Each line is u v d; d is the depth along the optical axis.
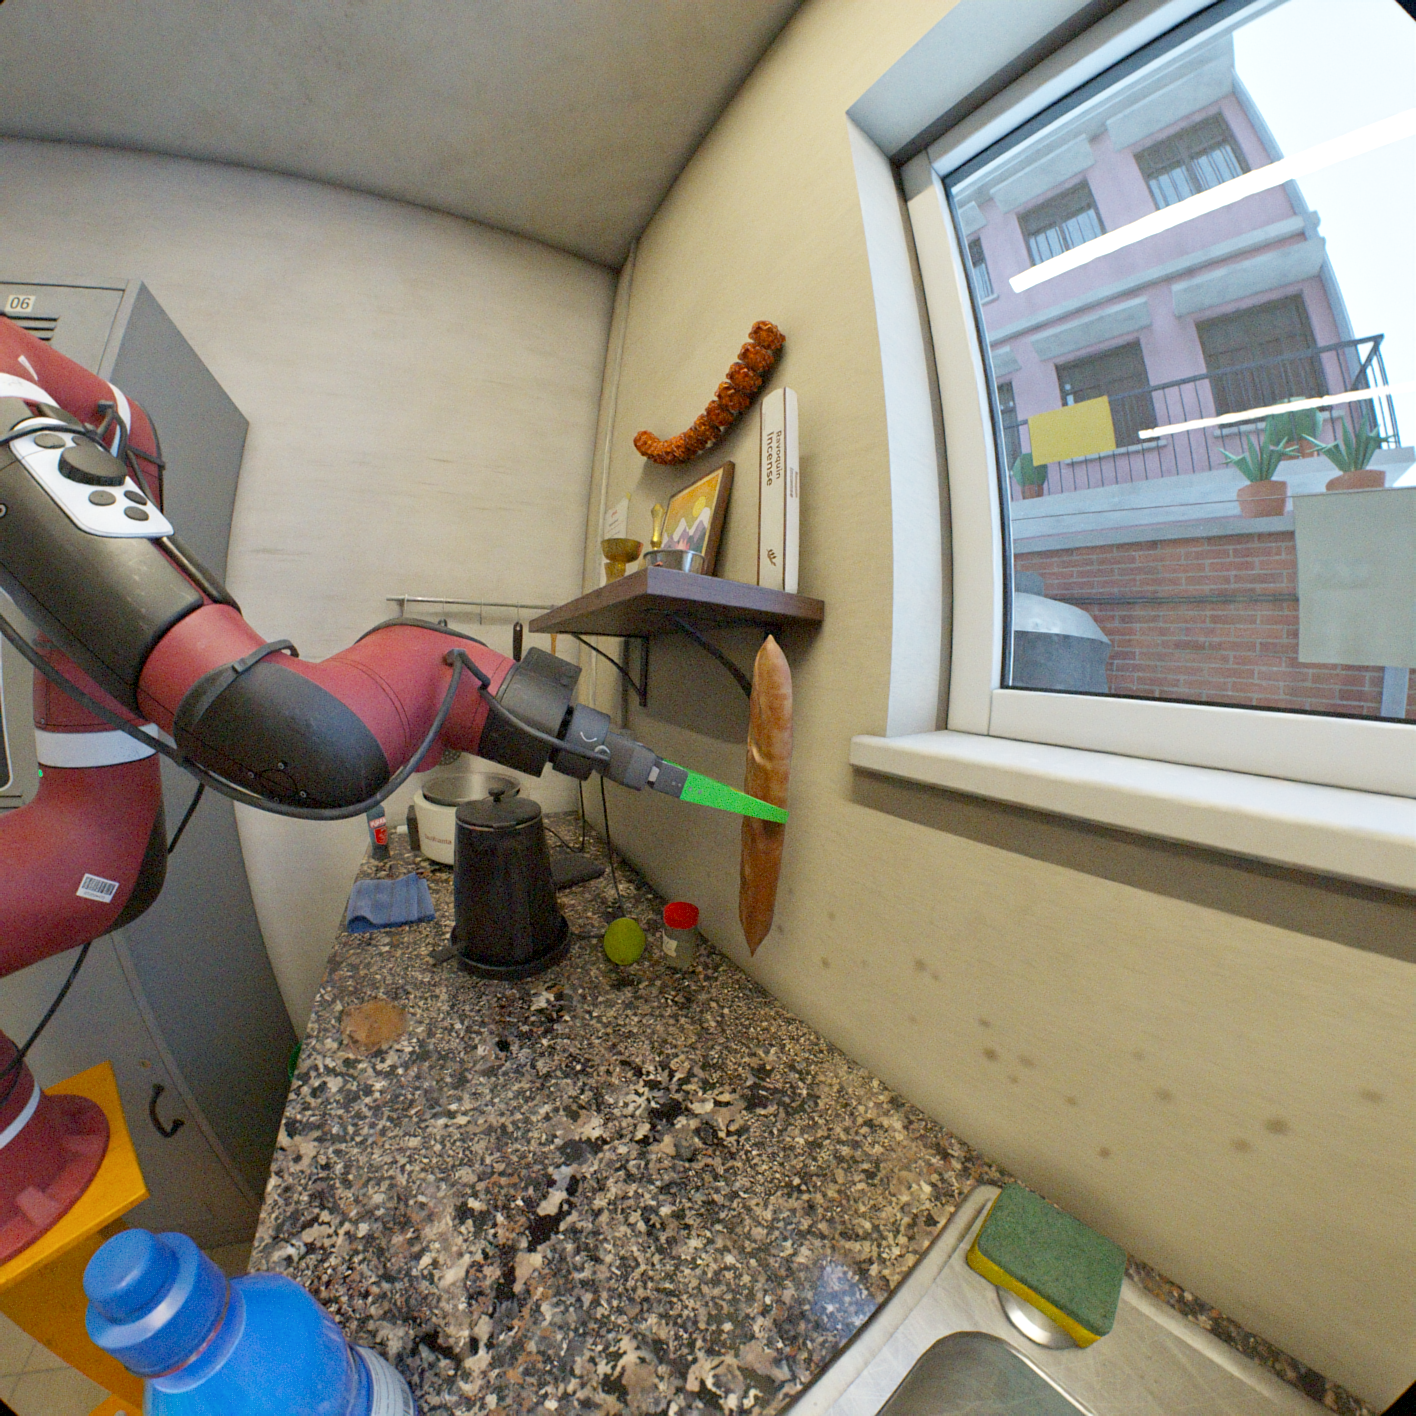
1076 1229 0.132
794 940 0.450
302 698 0.158
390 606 0.855
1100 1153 0.158
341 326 0.665
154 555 0.114
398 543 0.847
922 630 0.384
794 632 0.458
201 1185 0.298
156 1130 0.258
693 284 0.630
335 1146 0.197
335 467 0.735
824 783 0.422
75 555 0.087
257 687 0.141
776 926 0.477
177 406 0.374
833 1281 0.151
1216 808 0.141
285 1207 0.139
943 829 0.310
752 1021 0.427
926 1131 0.260
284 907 0.734
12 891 0.113
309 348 0.638
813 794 0.435
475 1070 0.316
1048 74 0.173
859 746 0.363
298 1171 0.167
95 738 0.186
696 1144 0.267
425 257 0.728
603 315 1.032
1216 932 0.140
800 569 0.447
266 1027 0.600
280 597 0.708
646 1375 0.100
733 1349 0.115
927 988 0.305
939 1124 0.265
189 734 0.125
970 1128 0.243
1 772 0.141
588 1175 0.230
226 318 0.510
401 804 0.902
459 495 0.911
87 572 0.091
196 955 0.445
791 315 0.427
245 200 0.441
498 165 0.615
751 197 0.469
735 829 0.549
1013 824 0.260
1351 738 0.129
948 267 0.348
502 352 0.900
